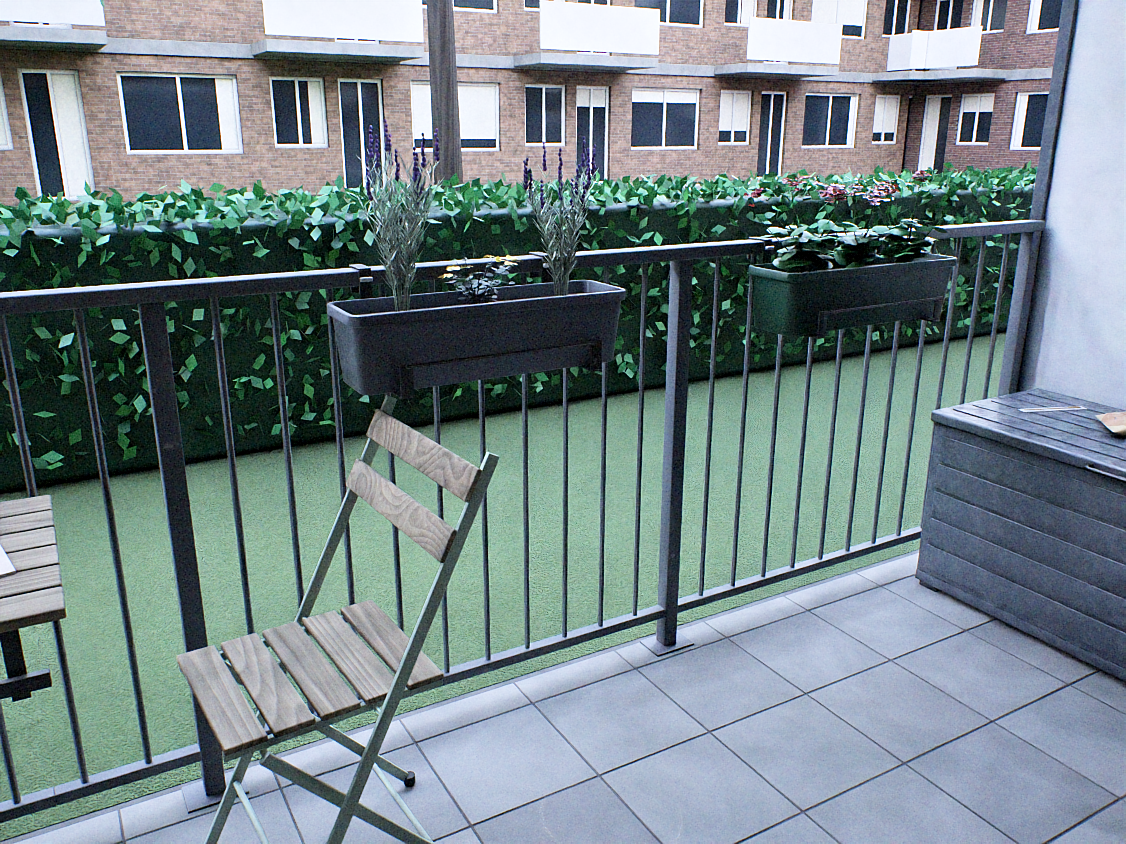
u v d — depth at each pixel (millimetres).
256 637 1627
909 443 2773
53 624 1666
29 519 1426
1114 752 2048
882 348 5732
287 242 3742
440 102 8864
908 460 2789
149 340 1609
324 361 3949
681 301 2177
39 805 1729
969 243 5807
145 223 3528
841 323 2216
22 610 1158
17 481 3471
